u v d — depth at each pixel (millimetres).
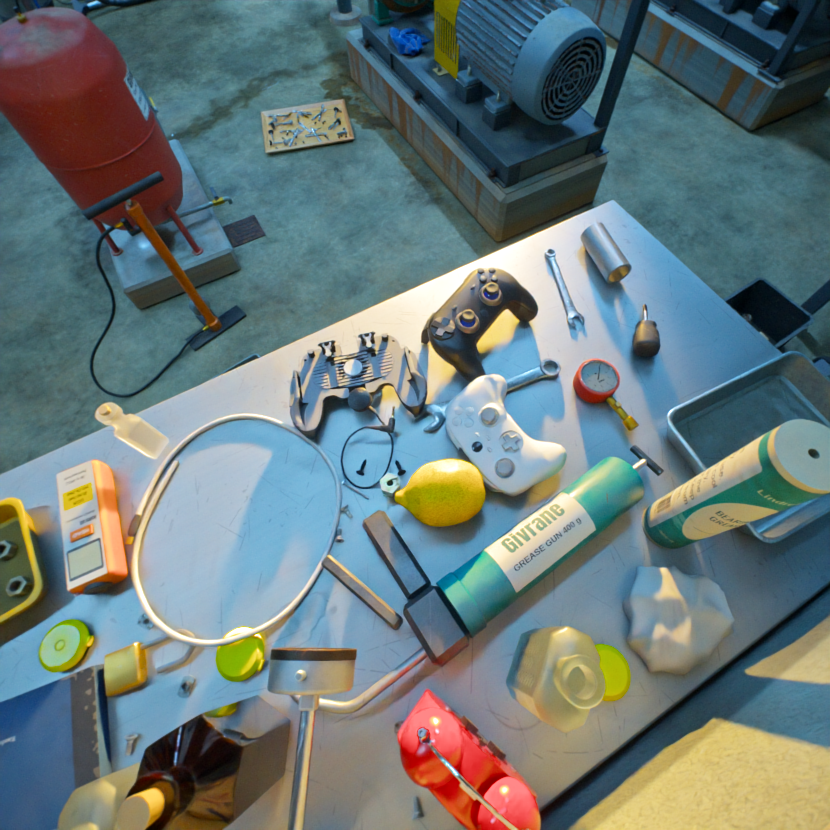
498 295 669
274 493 556
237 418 599
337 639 482
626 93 2467
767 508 356
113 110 1329
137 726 450
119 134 1372
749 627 481
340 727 447
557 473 562
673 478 557
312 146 2282
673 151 2237
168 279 1780
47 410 1631
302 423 568
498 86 1716
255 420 601
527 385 619
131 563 515
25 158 2290
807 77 2148
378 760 435
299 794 279
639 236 743
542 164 1793
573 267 714
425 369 633
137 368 1707
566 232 749
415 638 482
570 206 2004
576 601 496
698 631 441
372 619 491
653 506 512
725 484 378
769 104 2170
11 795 410
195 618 494
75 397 1654
